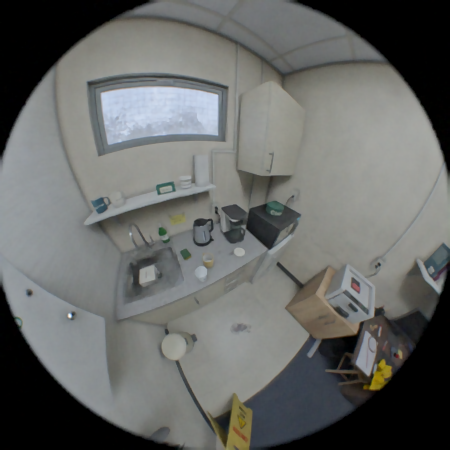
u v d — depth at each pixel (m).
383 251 0.360
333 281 0.666
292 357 0.566
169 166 0.670
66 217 0.249
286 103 0.468
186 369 0.525
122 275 0.594
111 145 0.406
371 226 0.455
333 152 0.592
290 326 0.874
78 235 0.318
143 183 0.628
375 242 0.428
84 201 0.402
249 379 0.451
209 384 0.415
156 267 0.868
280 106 0.468
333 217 0.772
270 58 0.348
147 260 0.830
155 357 0.400
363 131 0.304
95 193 0.447
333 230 0.794
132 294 0.540
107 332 0.236
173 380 0.327
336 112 0.402
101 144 0.358
